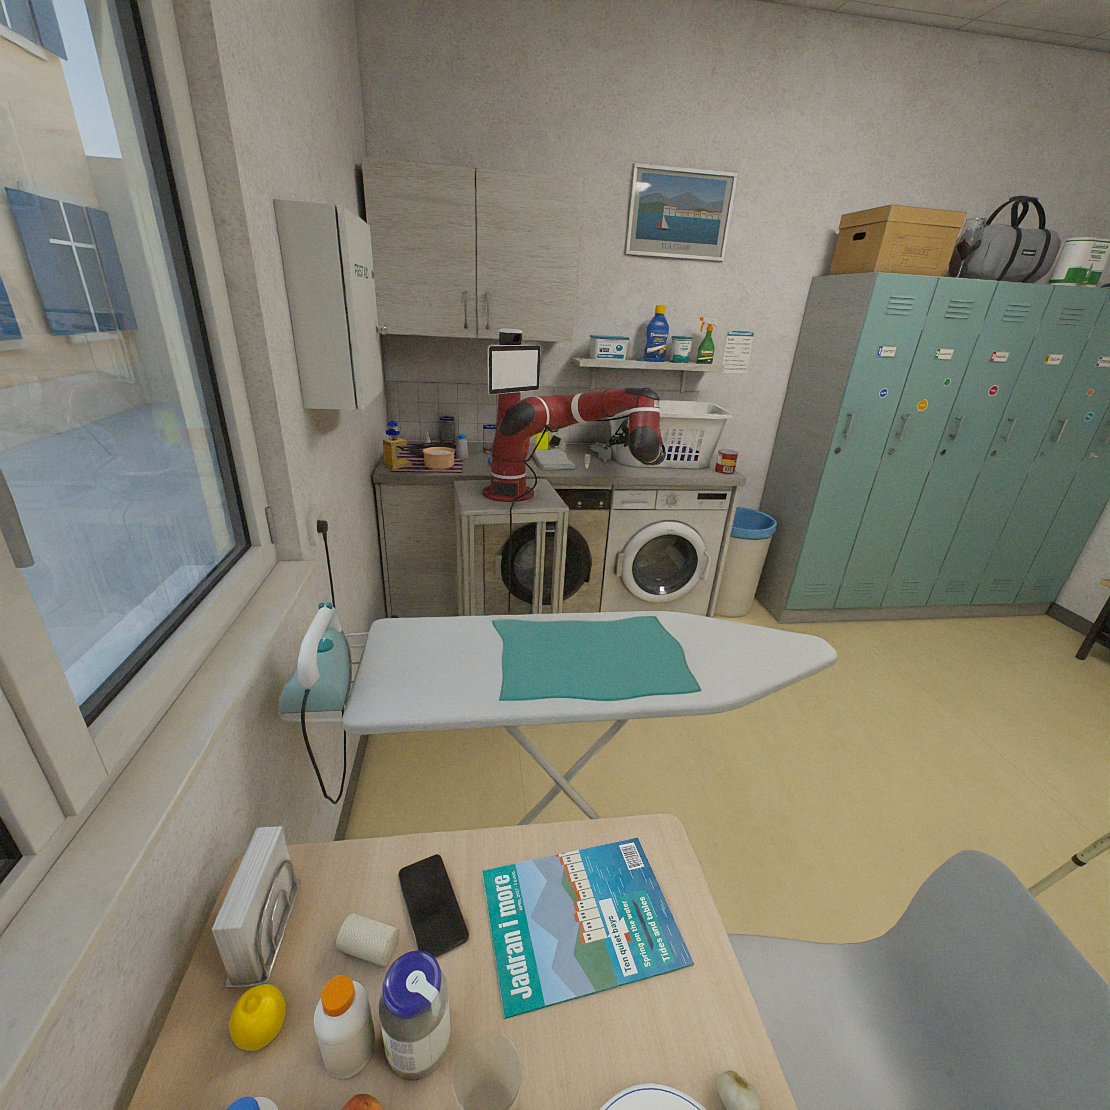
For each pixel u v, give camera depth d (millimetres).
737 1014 727
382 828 1778
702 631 1340
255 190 1105
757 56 2339
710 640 1304
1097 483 2957
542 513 2027
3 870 586
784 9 2282
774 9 2277
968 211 2731
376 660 1165
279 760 1195
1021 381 2628
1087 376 2665
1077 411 2744
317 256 1259
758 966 1054
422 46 2175
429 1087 644
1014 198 2488
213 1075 643
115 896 602
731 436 3083
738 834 1827
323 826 1527
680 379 2902
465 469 2412
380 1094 636
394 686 1091
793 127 2471
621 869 902
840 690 2569
